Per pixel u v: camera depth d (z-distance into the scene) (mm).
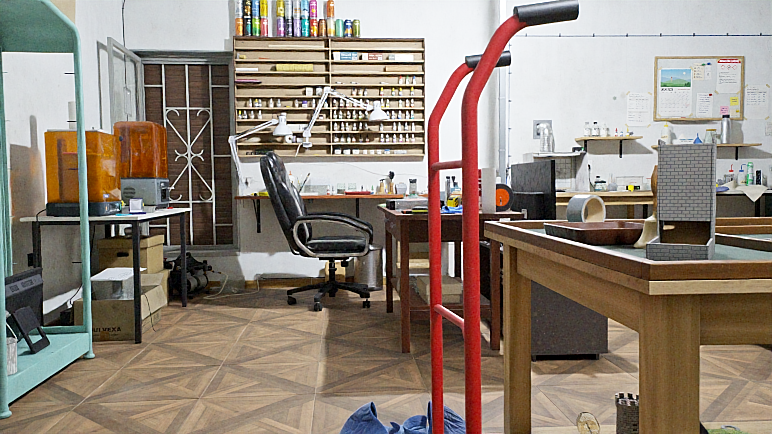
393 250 5456
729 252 1120
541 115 5498
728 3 5577
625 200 5019
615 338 3537
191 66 5470
